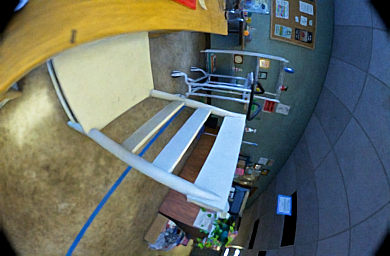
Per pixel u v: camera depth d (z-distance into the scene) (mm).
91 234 651
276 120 2508
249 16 1469
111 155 887
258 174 3772
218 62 2284
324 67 1373
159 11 136
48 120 390
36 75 256
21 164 216
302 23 1133
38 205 277
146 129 380
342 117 1030
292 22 1220
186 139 363
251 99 999
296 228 1403
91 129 335
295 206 1794
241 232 5014
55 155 448
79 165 619
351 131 819
